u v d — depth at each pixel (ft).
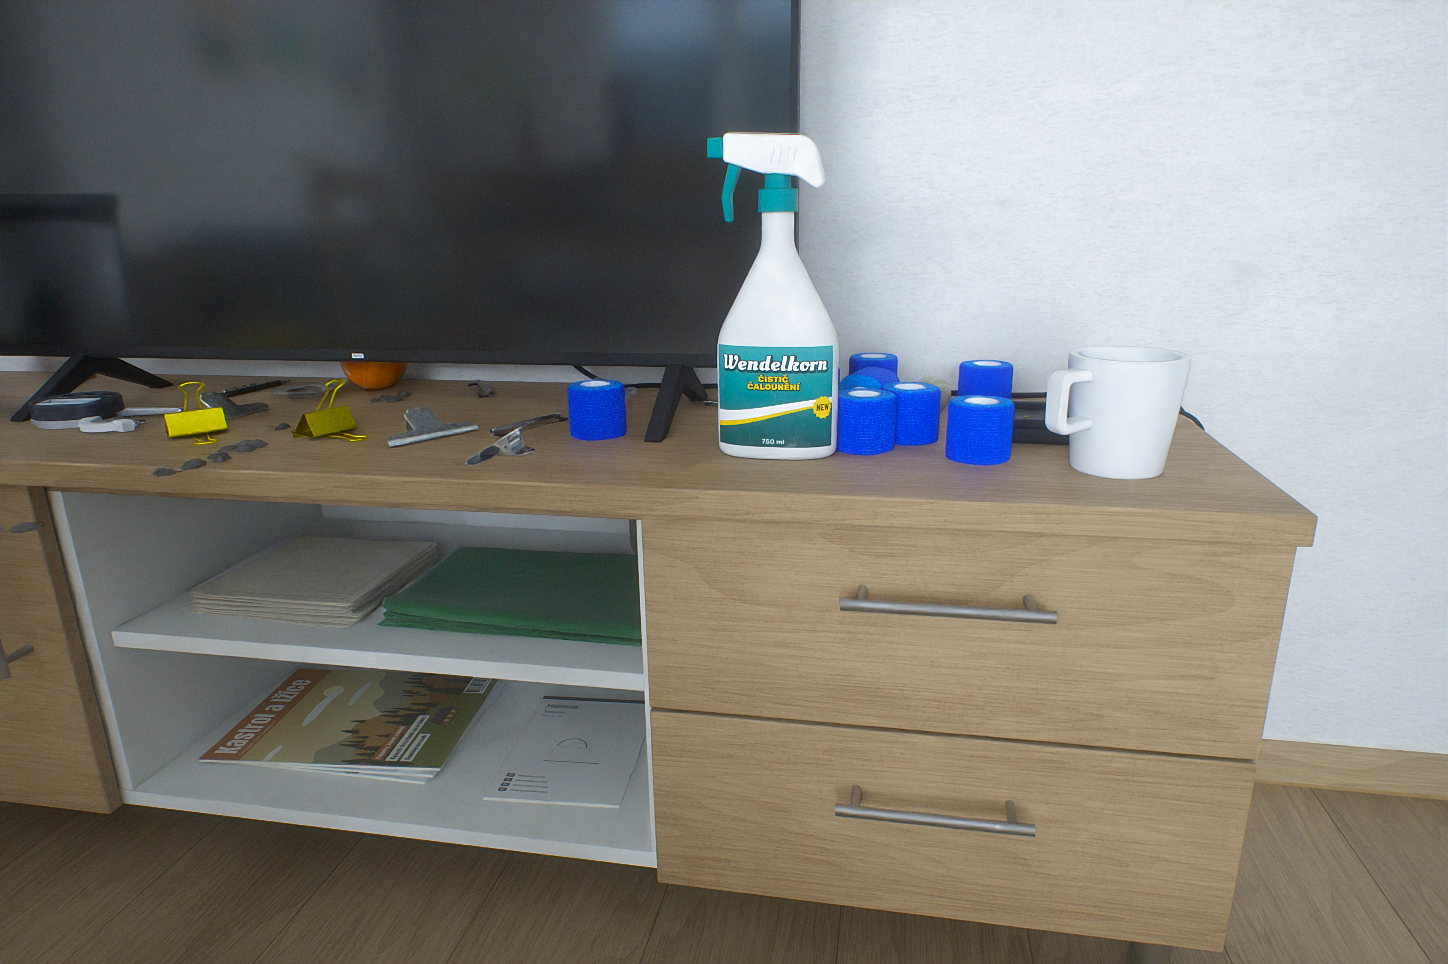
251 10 2.975
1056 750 2.430
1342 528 3.475
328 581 3.309
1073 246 3.360
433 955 2.978
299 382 3.934
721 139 2.426
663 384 2.989
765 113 2.773
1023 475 2.417
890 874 2.644
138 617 3.198
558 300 3.070
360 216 3.114
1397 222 3.145
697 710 2.603
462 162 2.993
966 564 2.325
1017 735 2.438
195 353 3.397
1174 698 2.326
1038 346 3.487
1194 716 2.330
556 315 3.087
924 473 2.449
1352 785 3.736
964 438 2.515
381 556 3.543
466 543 3.867
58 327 3.473
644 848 2.887
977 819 2.417
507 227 3.029
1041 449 2.671
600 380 2.948
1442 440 3.320
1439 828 3.505
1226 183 3.207
